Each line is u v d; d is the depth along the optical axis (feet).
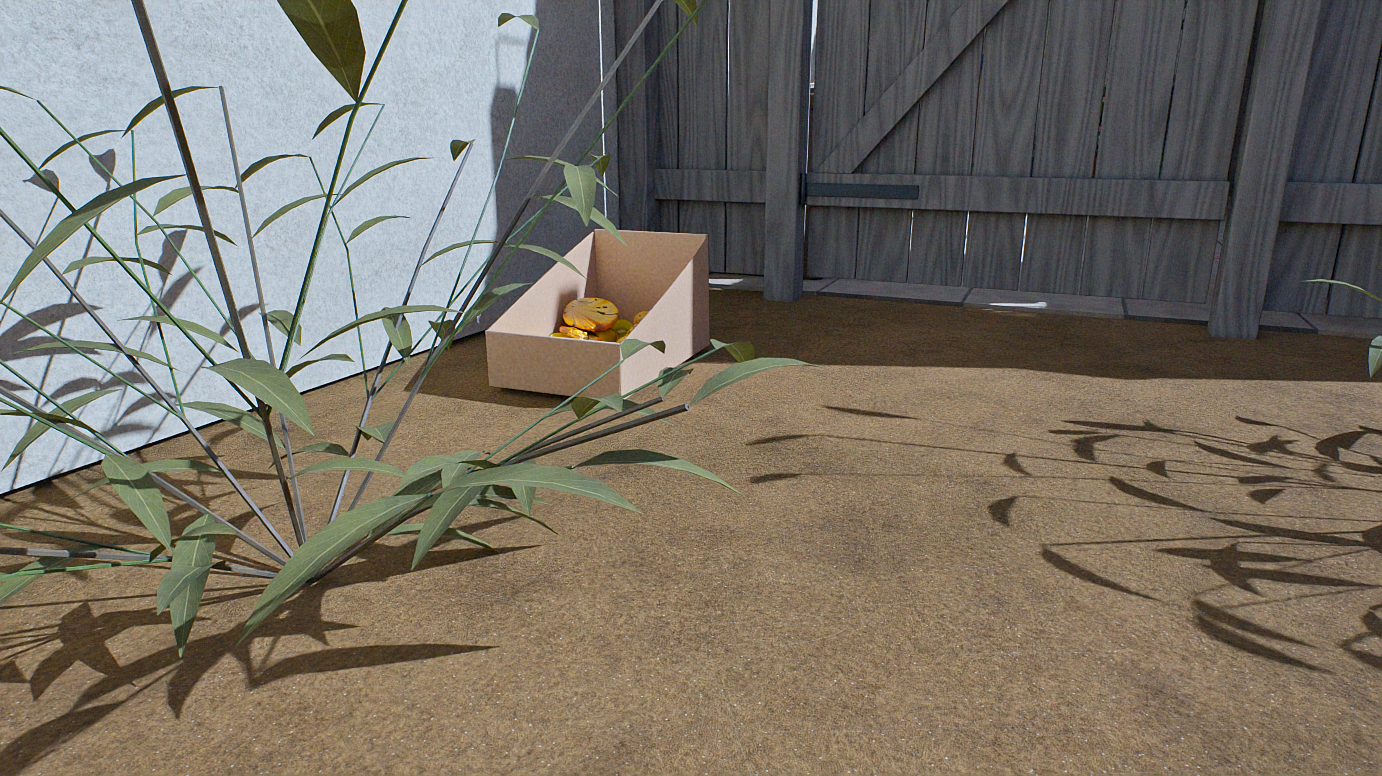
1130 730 2.290
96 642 2.682
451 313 6.238
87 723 2.319
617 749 2.221
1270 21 5.922
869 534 3.389
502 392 5.194
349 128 1.841
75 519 3.521
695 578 3.060
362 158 5.298
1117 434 4.484
